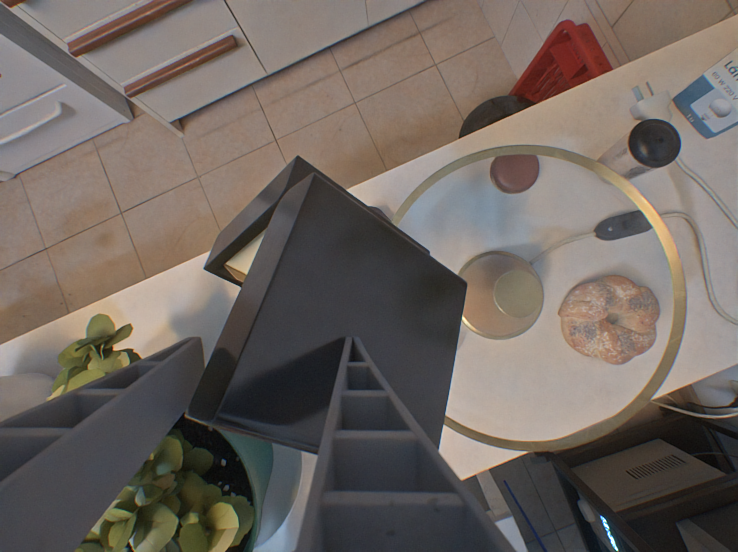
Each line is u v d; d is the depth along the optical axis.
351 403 0.089
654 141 0.341
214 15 0.992
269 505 0.411
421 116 1.343
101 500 0.081
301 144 1.368
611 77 0.422
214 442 0.327
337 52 1.384
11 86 1.086
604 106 0.420
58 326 0.447
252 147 1.380
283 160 1.368
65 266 1.399
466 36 1.353
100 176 1.415
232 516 0.251
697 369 0.393
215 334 0.433
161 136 1.410
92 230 1.402
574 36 0.896
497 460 0.401
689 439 1.105
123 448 0.088
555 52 0.984
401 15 1.377
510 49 1.287
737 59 0.336
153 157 1.406
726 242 0.400
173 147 1.403
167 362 0.107
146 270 1.375
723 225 0.402
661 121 0.348
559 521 1.211
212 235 1.367
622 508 0.888
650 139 0.342
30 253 1.413
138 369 0.106
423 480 0.072
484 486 0.781
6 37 0.942
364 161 1.346
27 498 0.064
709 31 0.418
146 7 0.889
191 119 1.406
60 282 1.396
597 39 0.916
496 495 0.735
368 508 0.058
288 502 0.401
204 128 1.399
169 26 0.968
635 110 0.406
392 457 0.074
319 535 0.056
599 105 0.421
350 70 1.375
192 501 0.278
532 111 0.426
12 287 1.408
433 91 1.347
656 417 1.214
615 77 0.422
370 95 1.364
